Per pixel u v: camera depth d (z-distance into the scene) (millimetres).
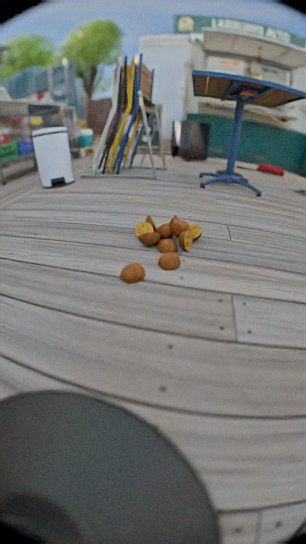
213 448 220
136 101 1136
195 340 371
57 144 1117
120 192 1139
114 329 383
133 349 350
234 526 125
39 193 1180
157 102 2584
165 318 412
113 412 234
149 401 277
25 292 448
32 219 817
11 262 547
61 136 1111
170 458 190
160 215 855
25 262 557
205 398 282
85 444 190
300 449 200
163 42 1968
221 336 379
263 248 669
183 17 1616
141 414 260
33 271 516
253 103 1224
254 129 2675
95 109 5587
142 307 434
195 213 896
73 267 537
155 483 161
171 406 272
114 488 149
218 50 1887
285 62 1701
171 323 402
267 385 294
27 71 2847
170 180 1446
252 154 2953
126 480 160
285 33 1421
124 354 341
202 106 2552
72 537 80
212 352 350
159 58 2092
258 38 1224
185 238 590
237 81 760
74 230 722
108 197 1056
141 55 900
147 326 394
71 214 854
